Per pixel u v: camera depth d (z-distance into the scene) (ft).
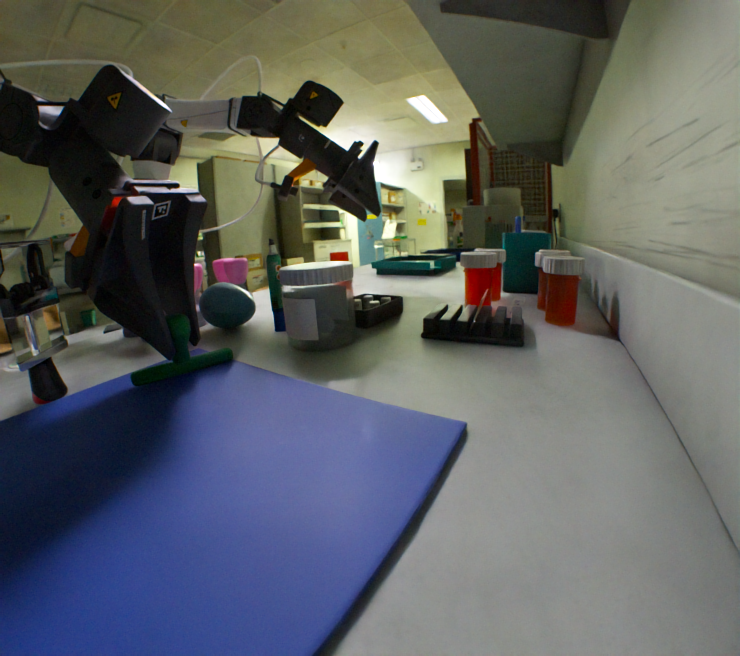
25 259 0.621
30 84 5.915
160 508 0.342
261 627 0.209
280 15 6.214
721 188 0.345
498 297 1.552
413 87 11.269
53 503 0.313
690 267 0.468
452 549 0.302
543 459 0.427
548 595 0.227
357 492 0.389
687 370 0.402
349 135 17.576
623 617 0.184
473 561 0.283
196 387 0.710
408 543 0.317
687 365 0.404
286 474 0.426
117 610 0.200
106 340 1.173
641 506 0.298
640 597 0.196
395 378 0.756
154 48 6.403
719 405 0.296
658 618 0.172
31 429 0.480
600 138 1.207
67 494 0.335
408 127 16.449
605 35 0.767
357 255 25.379
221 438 0.511
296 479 0.416
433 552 0.301
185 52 6.995
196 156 15.959
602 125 1.135
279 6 5.837
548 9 0.828
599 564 0.243
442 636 0.207
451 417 0.574
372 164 1.541
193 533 0.310
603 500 0.326
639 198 0.762
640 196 0.752
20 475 0.351
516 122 2.501
